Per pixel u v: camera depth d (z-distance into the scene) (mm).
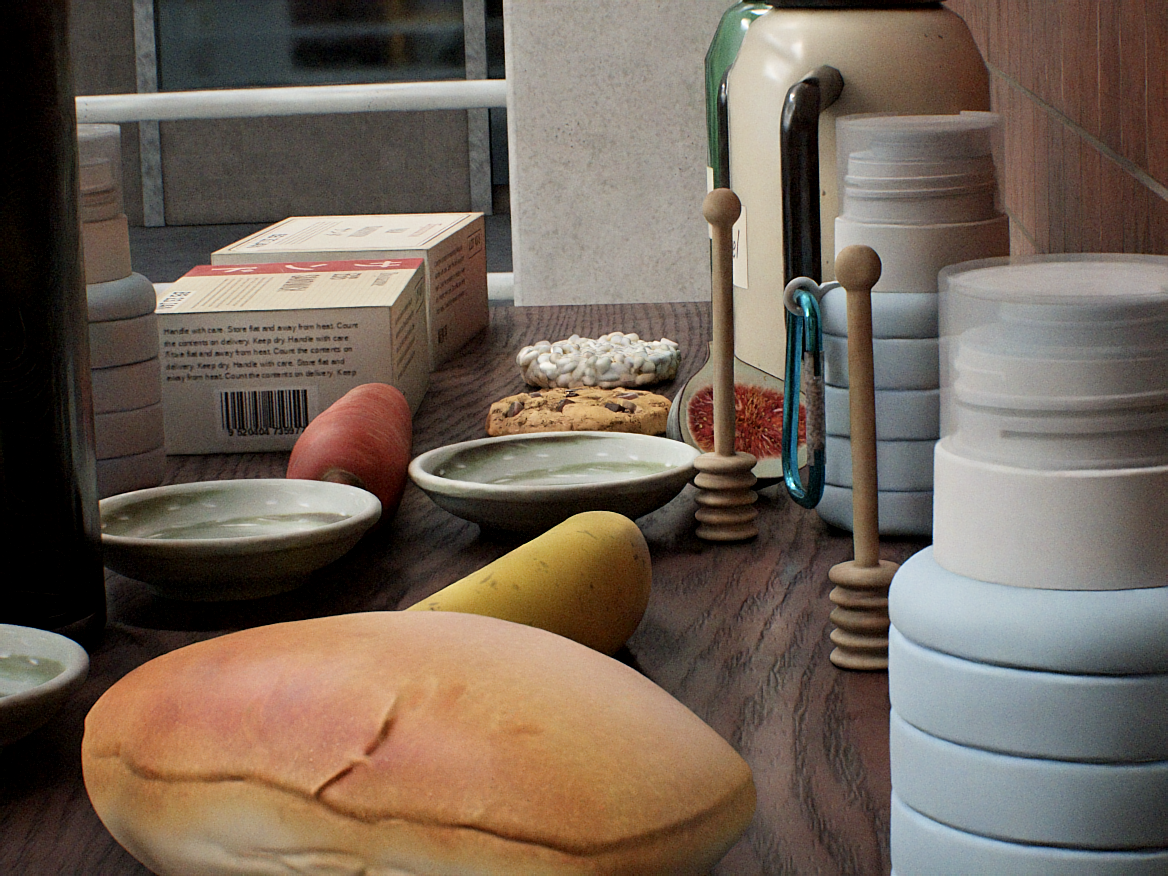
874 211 902
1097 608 497
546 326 1406
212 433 1095
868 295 741
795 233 983
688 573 872
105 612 818
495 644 573
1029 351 504
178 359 1090
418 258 1228
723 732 702
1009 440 509
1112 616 495
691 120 2699
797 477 938
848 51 1015
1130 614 496
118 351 996
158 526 903
